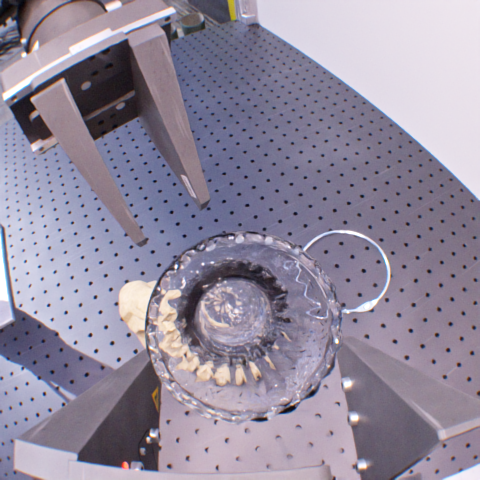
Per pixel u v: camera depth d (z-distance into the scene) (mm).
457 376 403
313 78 742
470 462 333
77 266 538
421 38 480
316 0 649
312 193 575
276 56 802
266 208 566
